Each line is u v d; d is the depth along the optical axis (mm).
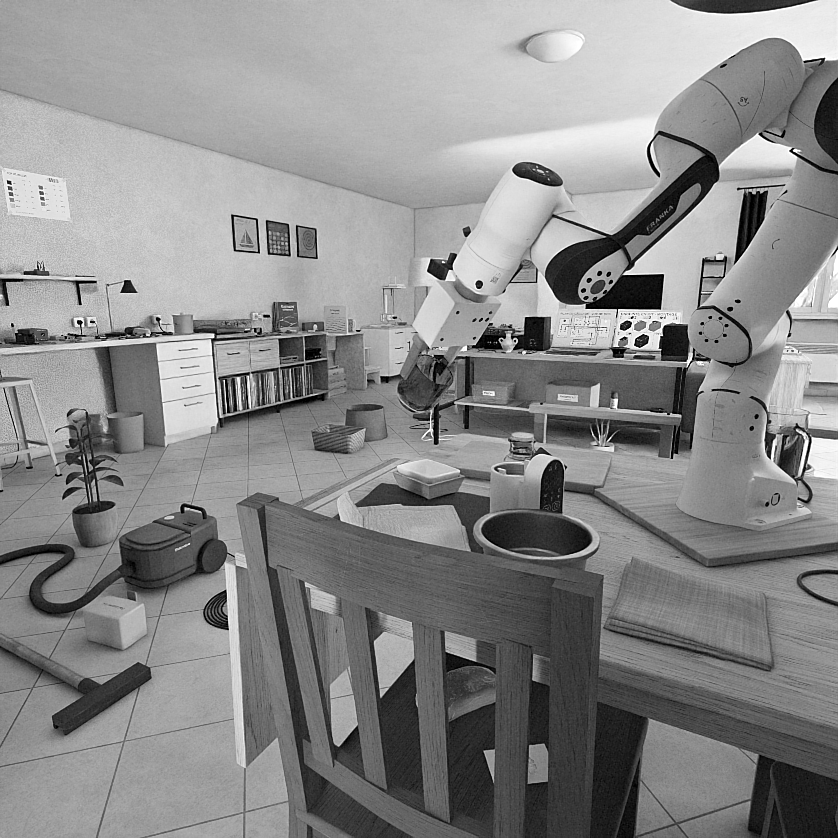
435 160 5555
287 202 6097
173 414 4365
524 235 760
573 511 1047
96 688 1601
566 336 4279
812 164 781
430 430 4469
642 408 4306
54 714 1502
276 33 2882
